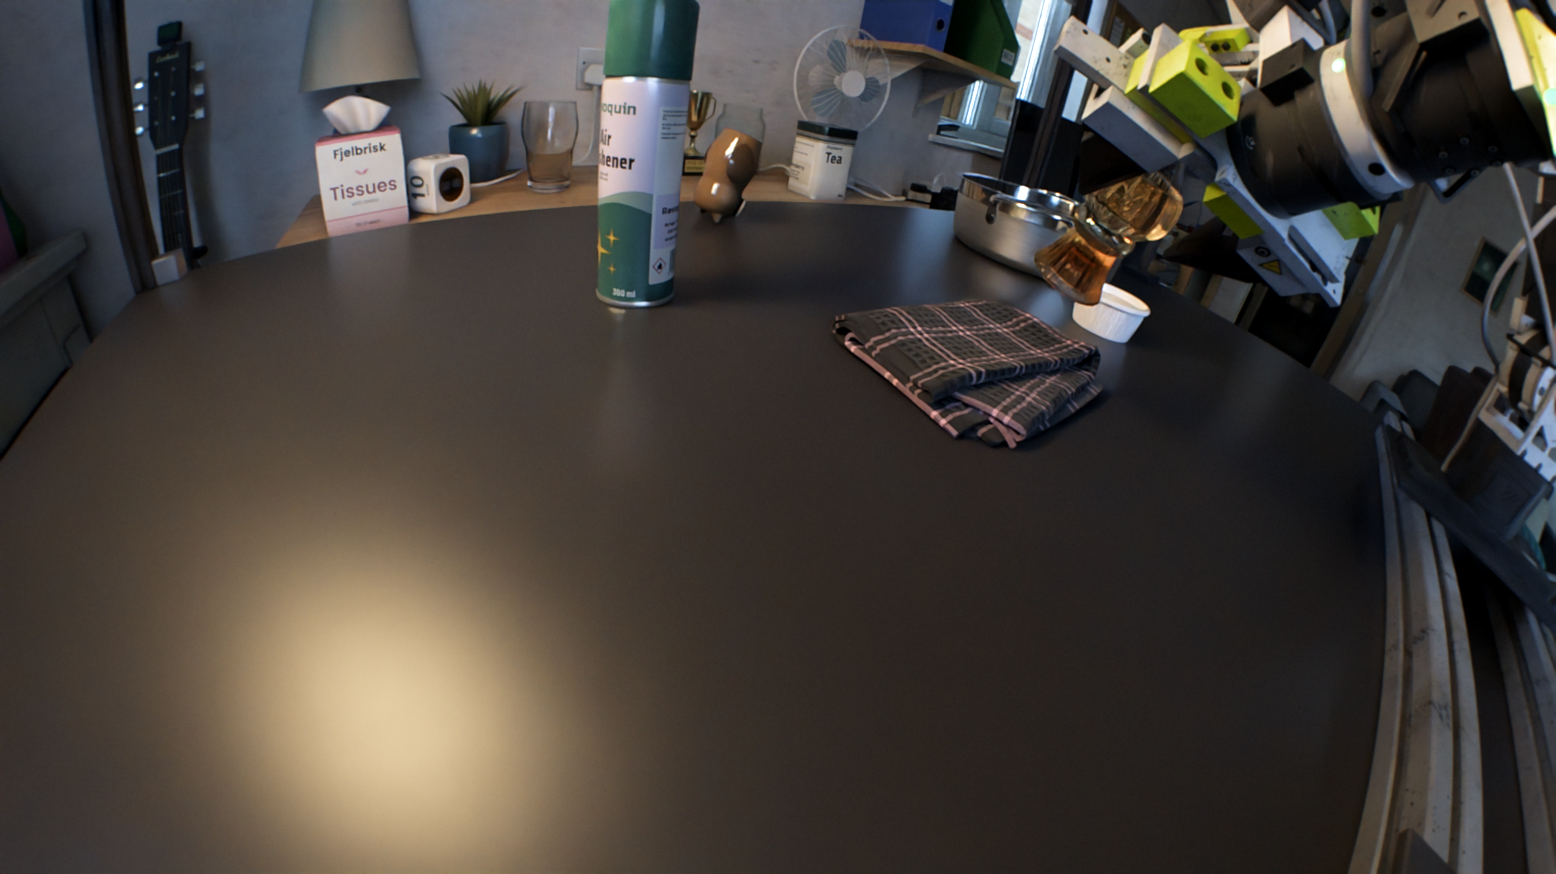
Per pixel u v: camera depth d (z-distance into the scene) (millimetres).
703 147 1145
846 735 146
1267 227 169
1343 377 2404
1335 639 196
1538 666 131
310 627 130
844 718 150
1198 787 135
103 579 101
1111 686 169
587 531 193
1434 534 233
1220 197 173
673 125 296
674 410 266
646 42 256
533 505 197
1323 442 417
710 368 306
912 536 221
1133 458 308
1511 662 162
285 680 113
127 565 111
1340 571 244
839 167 949
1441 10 53
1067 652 181
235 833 72
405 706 122
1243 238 185
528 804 111
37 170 264
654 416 259
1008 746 148
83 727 62
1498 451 225
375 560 158
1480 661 179
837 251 551
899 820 126
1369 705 160
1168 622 198
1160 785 137
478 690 133
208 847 64
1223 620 202
